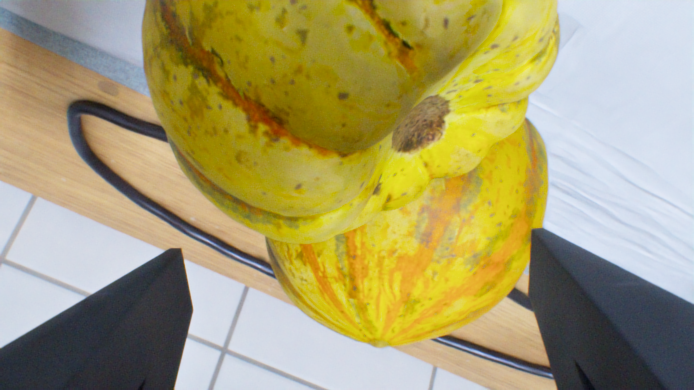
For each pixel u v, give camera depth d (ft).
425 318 0.805
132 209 1.628
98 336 0.277
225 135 0.517
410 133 0.617
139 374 0.305
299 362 1.824
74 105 1.315
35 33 1.064
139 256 1.772
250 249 1.639
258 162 0.516
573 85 0.873
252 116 0.508
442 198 0.748
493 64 0.557
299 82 0.476
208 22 0.498
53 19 1.019
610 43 0.808
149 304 0.315
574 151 0.968
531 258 0.348
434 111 0.604
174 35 0.529
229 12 0.487
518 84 0.583
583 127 0.927
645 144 0.923
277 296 1.812
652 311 0.266
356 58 0.470
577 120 0.919
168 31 0.534
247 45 0.483
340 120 0.484
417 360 1.943
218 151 0.526
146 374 0.311
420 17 0.469
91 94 1.302
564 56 0.840
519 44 0.541
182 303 0.352
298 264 0.820
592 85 0.865
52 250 1.704
